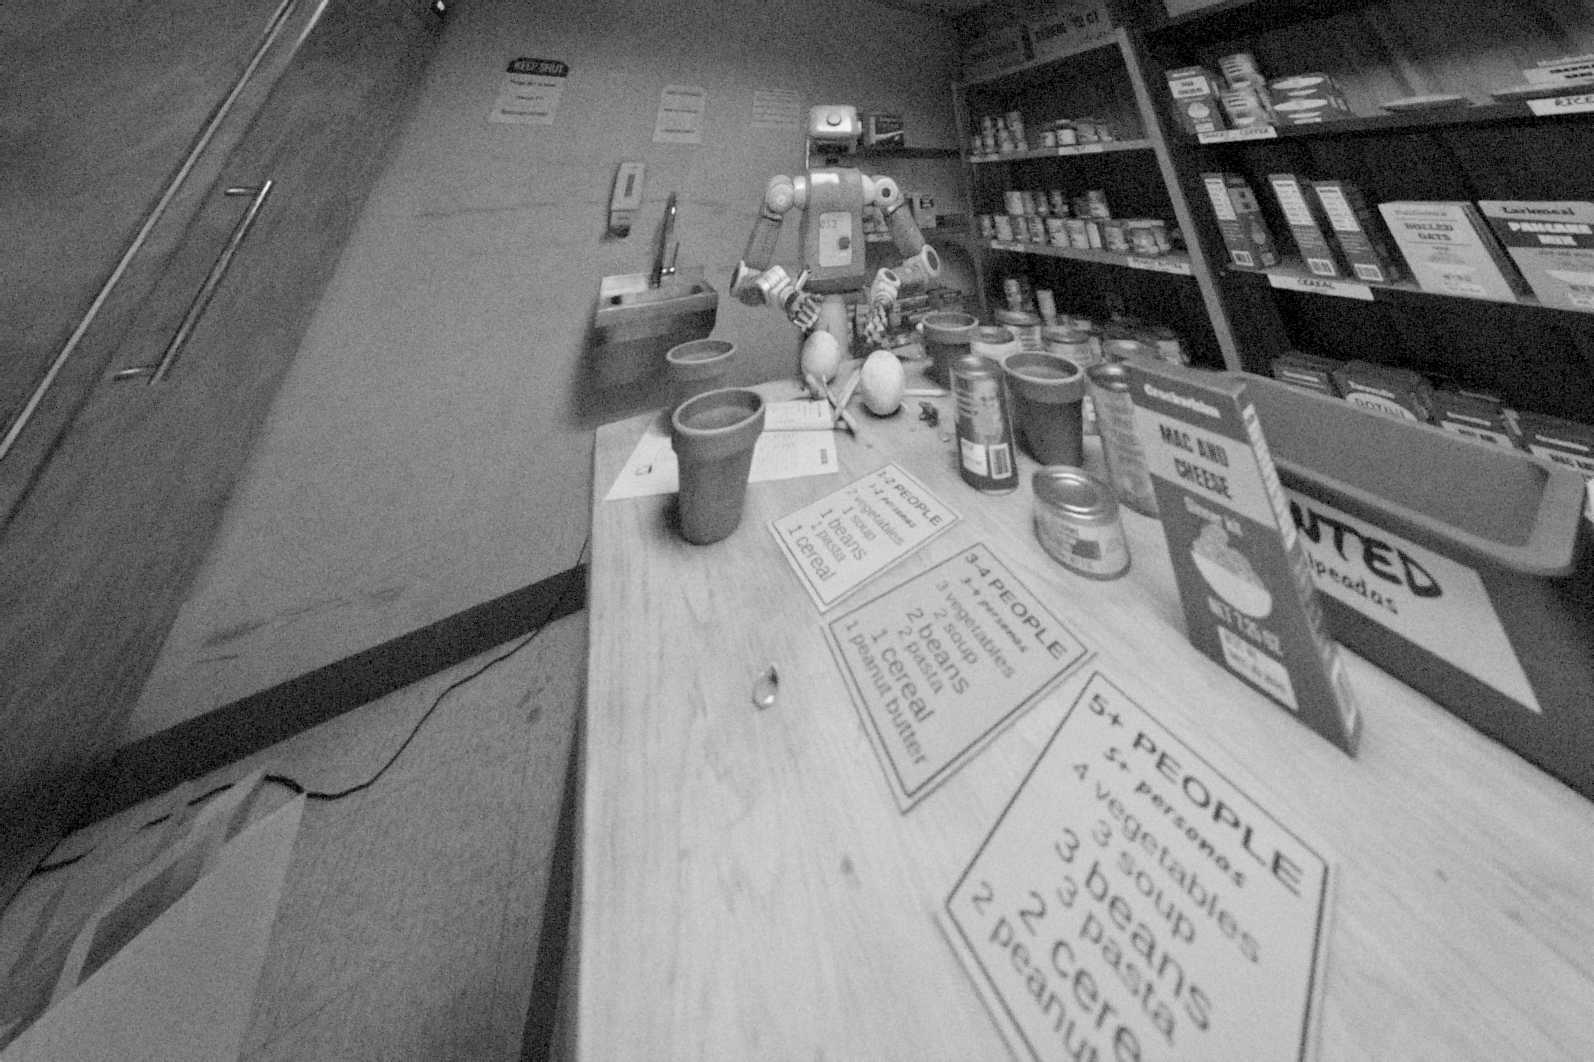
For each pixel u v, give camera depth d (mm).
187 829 677
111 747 865
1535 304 856
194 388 869
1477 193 1168
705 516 429
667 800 248
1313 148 1455
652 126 1880
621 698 299
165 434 827
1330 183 1138
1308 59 1525
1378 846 224
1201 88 1437
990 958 194
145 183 775
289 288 1085
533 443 1343
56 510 666
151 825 842
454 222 1446
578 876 229
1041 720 280
